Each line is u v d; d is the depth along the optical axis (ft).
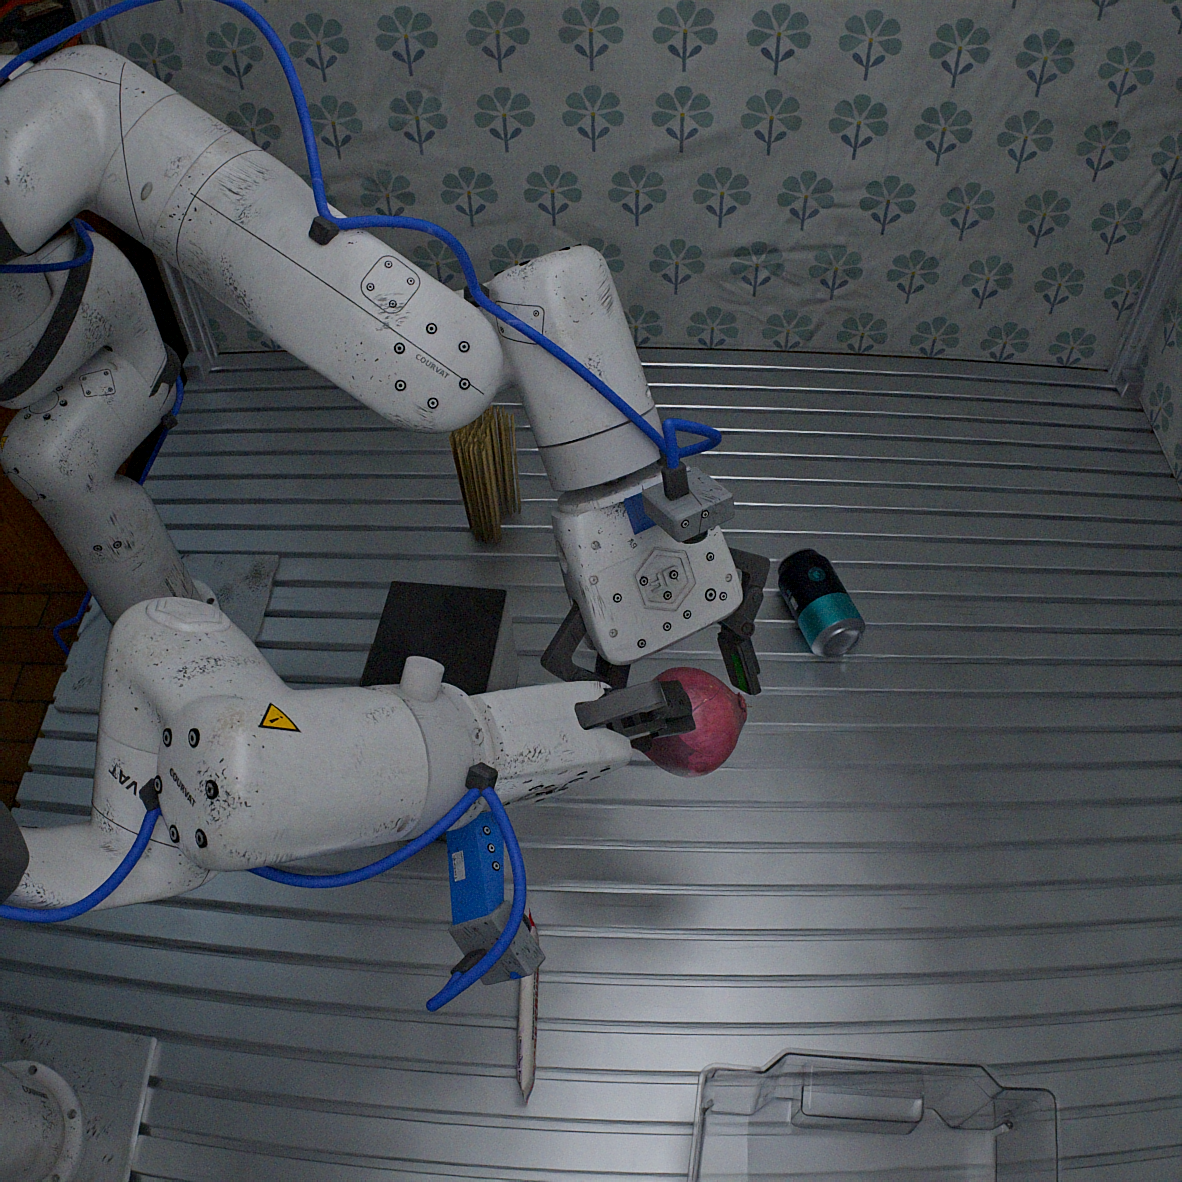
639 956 2.598
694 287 3.916
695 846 2.826
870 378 4.025
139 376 2.609
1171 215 3.404
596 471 1.863
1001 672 3.122
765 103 3.265
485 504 3.347
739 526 3.531
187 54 3.141
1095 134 3.216
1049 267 3.698
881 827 2.807
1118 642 3.179
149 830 1.352
